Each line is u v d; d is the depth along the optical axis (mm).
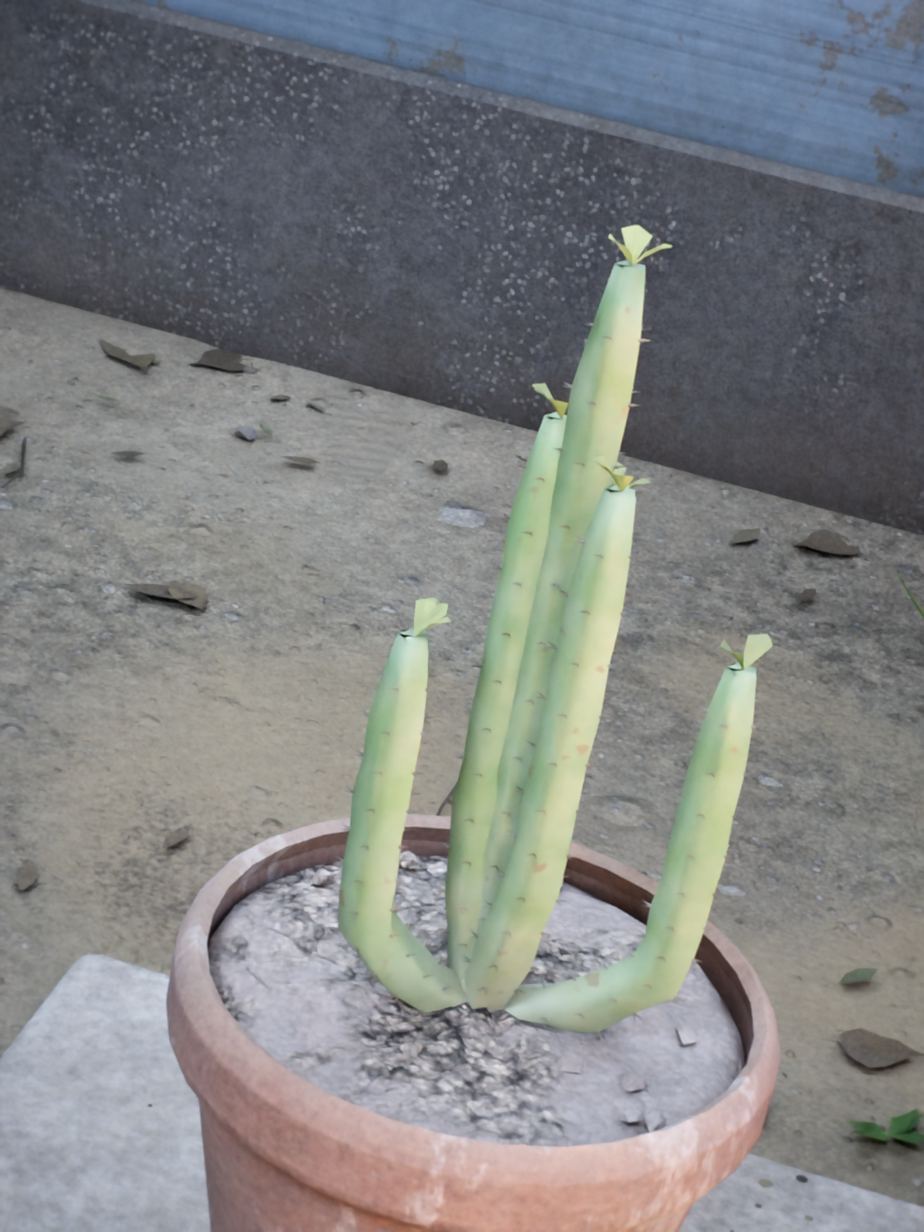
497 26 2419
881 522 2487
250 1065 586
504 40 2423
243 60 2472
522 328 2503
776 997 1777
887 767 2095
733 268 2432
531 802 592
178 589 2126
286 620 2131
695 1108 611
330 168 2490
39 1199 720
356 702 2033
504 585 592
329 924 647
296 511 2311
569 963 653
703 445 2502
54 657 2008
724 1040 637
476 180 2460
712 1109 597
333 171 2491
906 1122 1654
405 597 2205
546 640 588
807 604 2333
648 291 2460
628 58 2401
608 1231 586
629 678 2149
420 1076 601
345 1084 595
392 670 580
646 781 2008
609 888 686
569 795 589
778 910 1875
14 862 1757
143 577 2152
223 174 2518
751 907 1872
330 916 650
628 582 2311
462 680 2094
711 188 2409
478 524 2356
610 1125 601
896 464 2463
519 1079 607
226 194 2525
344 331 2547
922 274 2392
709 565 2370
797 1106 1673
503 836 609
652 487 2474
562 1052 618
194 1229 720
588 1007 619
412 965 614
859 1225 773
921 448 2452
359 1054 603
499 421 2543
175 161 2525
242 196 2522
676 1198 594
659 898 608
